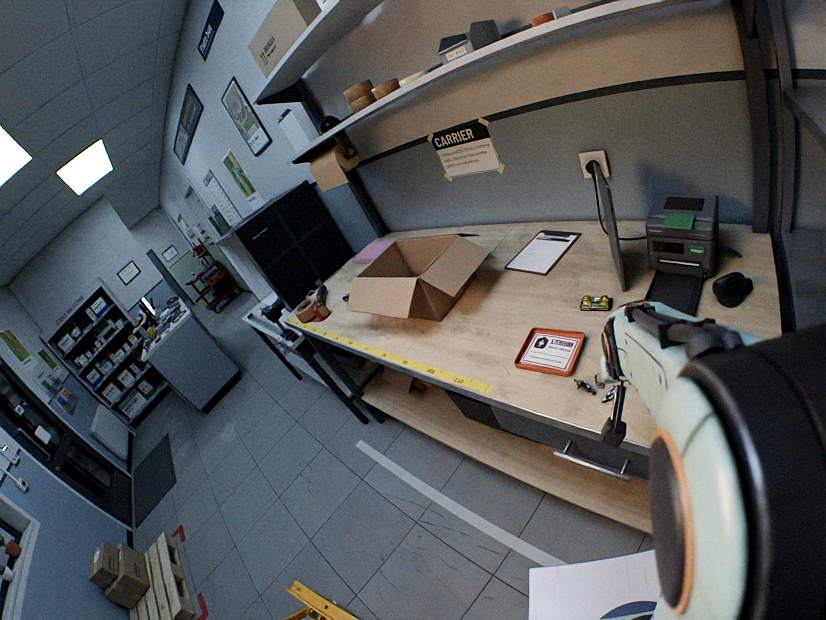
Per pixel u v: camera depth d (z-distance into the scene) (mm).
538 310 851
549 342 741
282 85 1274
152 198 6237
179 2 1278
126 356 3816
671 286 681
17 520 1079
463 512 1387
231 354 4141
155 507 2330
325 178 1416
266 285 2556
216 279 6149
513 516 1274
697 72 538
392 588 1219
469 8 771
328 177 1397
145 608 1336
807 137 427
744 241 650
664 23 507
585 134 870
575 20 459
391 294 974
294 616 1106
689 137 667
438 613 1065
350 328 1227
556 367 682
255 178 2502
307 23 827
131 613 1319
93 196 3208
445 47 723
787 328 744
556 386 654
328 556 1458
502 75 890
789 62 342
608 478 984
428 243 1132
